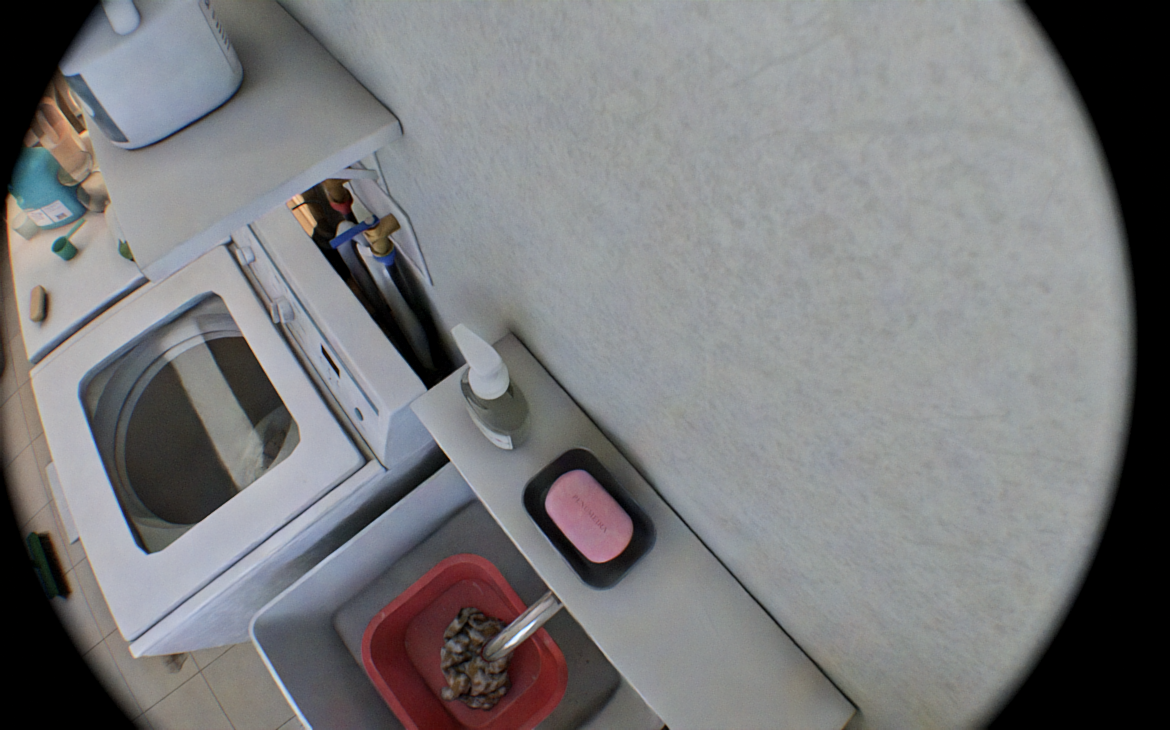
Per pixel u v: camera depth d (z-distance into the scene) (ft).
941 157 0.389
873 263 0.509
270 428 4.965
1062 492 0.453
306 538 2.813
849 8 0.374
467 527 3.830
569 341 1.428
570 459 1.636
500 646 1.696
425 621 3.517
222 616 2.774
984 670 0.732
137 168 1.324
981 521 0.579
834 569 0.980
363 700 3.051
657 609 1.484
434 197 1.622
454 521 3.845
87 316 3.224
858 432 0.685
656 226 0.776
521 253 1.307
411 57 1.102
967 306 0.447
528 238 1.209
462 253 1.764
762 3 0.430
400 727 3.179
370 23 1.163
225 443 4.555
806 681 1.399
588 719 3.212
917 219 0.440
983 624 0.678
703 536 1.542
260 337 3.142
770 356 0.746
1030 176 0.337
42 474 5.443
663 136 0.645
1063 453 0.433
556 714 3.299
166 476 3.685
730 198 0.619
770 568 1.257
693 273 0.774
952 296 0.454
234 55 1.414
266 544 2.633
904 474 0.654
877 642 1.011
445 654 3.299
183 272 3.332
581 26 0.633
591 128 0.754
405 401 2.445
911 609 0.828
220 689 4.652
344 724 2.666
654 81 0.598
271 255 2.869
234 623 3.006
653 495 1.633
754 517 1.147
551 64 0.732
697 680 1.399
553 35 0.687
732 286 0.719
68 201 3.390
